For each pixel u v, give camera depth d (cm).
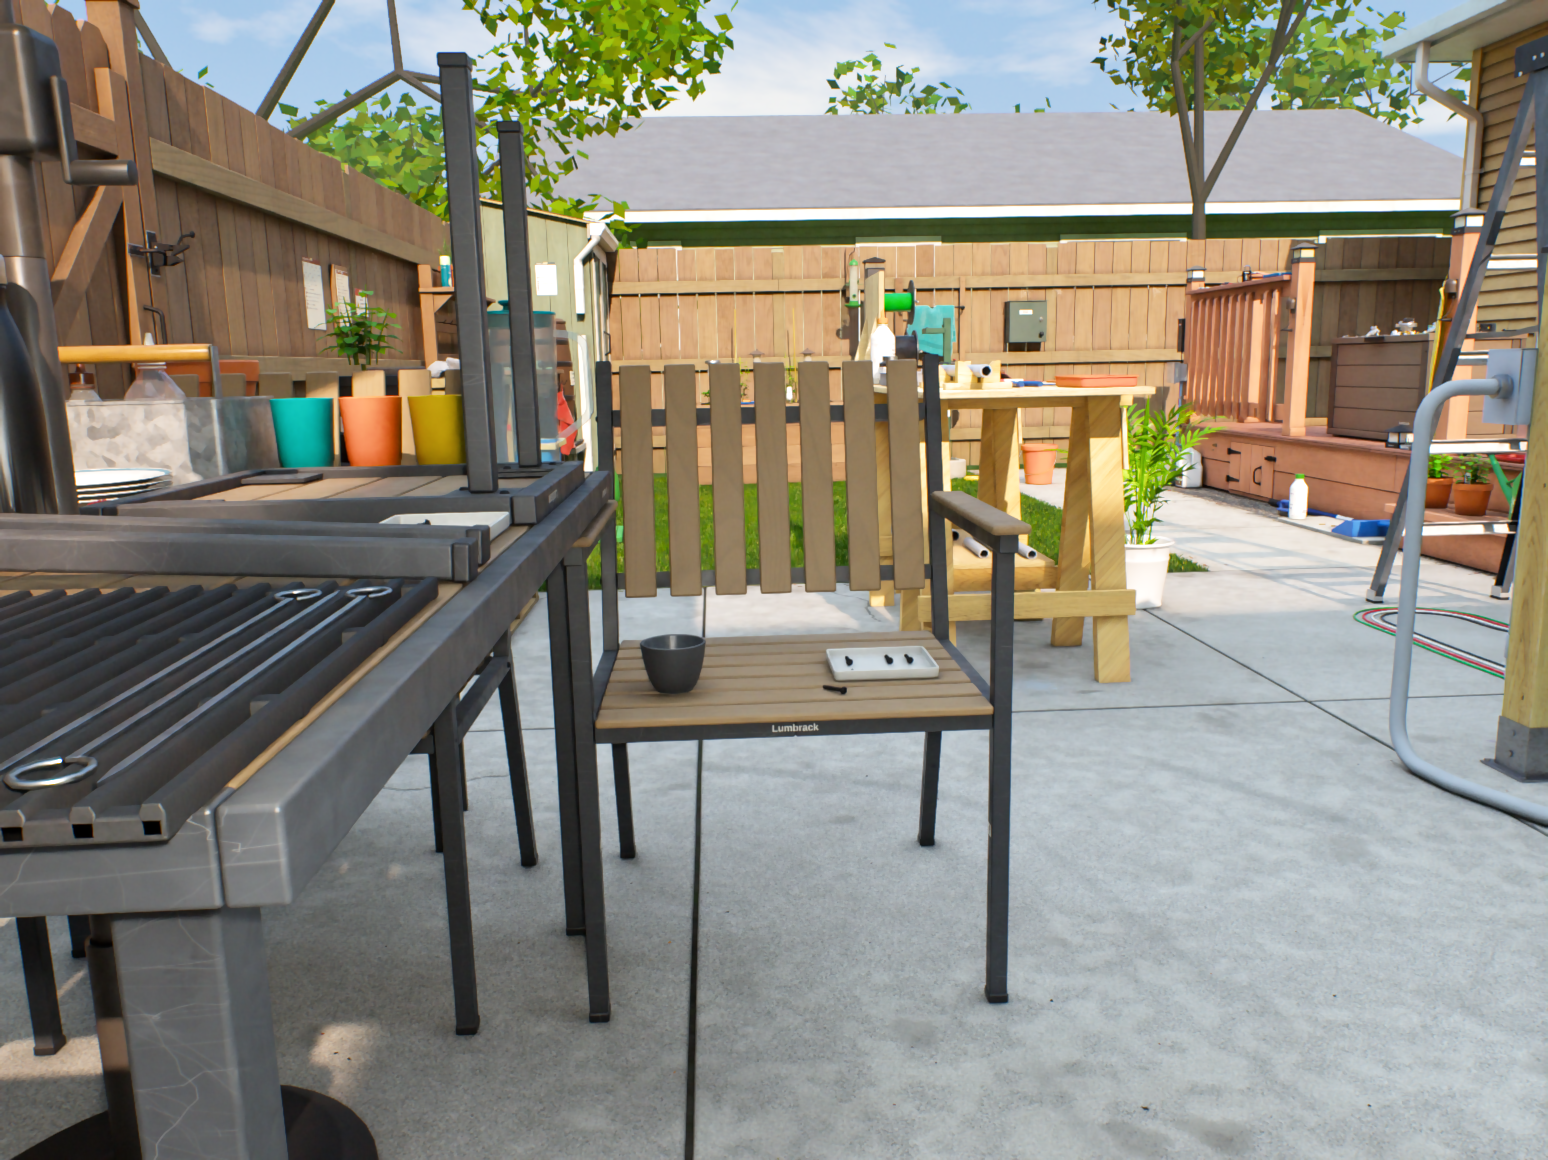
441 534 92.5
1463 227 514.3
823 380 193.7
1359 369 638.8
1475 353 379.0
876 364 415.5
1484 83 813.1
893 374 194.3
